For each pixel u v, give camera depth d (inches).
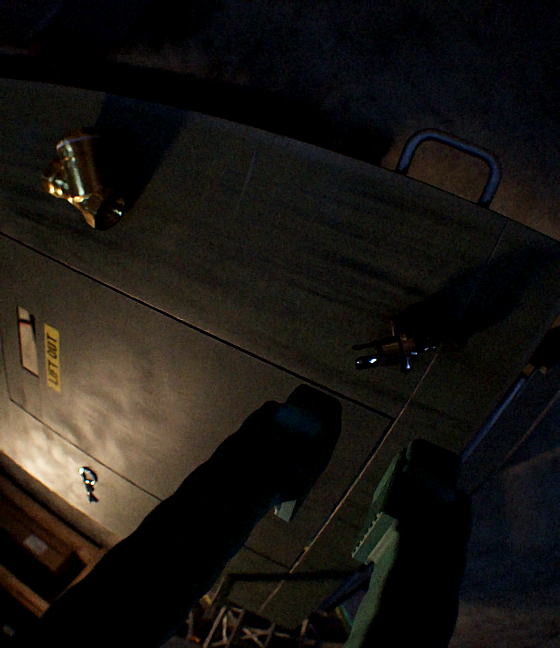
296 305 12.39
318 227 11.17
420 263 10.49
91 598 3.27
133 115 11.84
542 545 36.18
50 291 16.60
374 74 26.32
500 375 10.78
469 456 12.69
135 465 19.27
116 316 15.55
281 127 30.45
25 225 15.67
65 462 22.32
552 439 31.65
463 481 17.32
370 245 10.82
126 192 13.08
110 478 20.85
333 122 28.87
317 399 6.31
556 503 33.74
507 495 35.56
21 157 14.33
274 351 13.36
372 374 12.34
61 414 20.20
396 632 3.43
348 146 28.79
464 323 10.65
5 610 56.04
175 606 3.51
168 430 17.06
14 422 23.18
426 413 12.16
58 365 18.46
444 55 23.96
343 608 36.80
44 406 20.64
